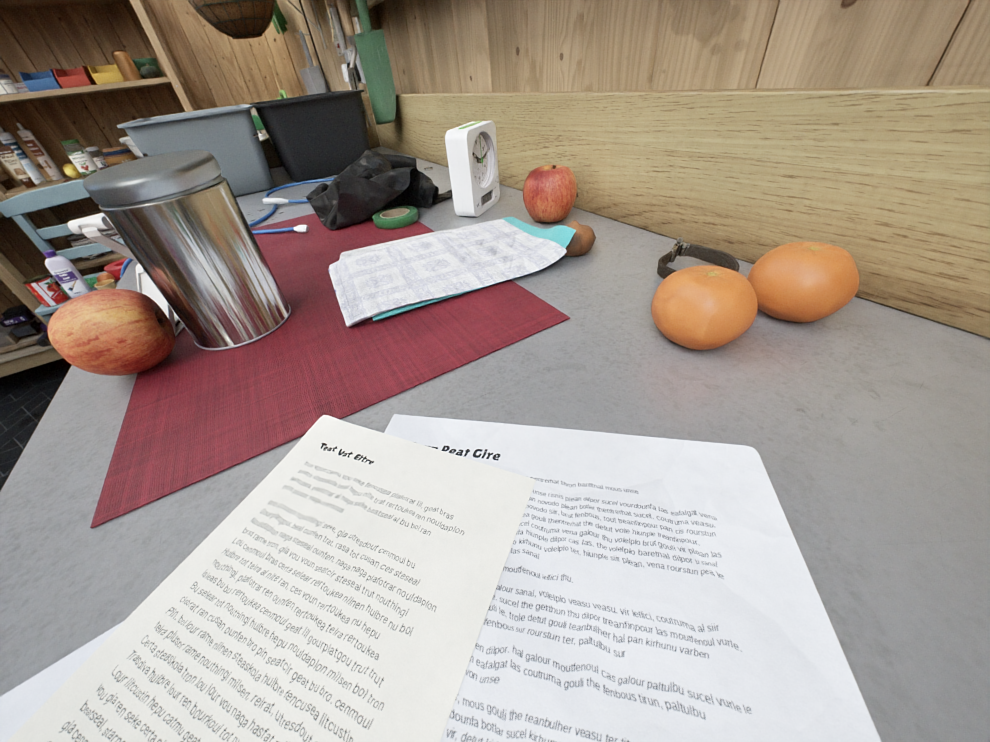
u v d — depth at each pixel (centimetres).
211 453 23.7
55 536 20.4
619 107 41.5
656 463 20.0
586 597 15.4
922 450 19.0
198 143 74.8
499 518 18.4
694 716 12.4
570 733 12.4
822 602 14.5
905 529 16.3
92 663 15.4
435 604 15.7
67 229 180.5
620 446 21.0
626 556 16.5
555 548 17.0
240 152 78.9
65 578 18.5
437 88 88.8
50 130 196.1
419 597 15.9
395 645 14.7
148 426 26.4
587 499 18.7
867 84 29.6
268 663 14.7
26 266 216.3
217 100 221.3
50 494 22.8
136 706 14.2
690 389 24.0
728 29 35.9
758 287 27.6
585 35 49.4
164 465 23.4
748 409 22.2
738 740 11.9
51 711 14.3
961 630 13.5
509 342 29.7
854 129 26.3
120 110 204.6
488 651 14.3
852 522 16.7
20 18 175.5
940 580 14.7
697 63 39.3
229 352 32.9
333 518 19.3
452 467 21.0
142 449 24.7
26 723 14.1
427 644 14.6
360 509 19.5
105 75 177.6
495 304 34.5
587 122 46.0
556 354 28.2
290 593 16.6
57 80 174.0
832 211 29.0
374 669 14.2
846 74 30.4
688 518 17.5
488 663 14.0
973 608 13.9
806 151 29.0
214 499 21.2
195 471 22.7
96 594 17.7
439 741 12.5
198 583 17.5
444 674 13.8
